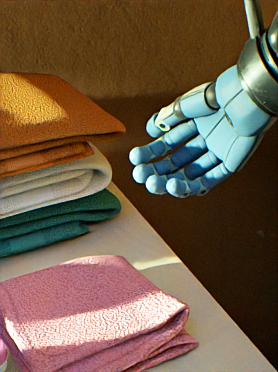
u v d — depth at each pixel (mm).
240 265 1245
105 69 984
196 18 982
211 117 609
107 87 999
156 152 646
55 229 782
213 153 631
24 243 769
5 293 654
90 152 746
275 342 1376
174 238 1173
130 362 598
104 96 1005
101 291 671
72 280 683
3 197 757
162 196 1123
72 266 691
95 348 611
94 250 772
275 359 1402
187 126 637
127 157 1068
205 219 1170
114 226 806
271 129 1113
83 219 792
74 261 696
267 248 1242
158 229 1155
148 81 1012
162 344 613
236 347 627
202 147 638
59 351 612
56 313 654
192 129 637
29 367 617
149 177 629
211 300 683
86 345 615
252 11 529
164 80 1018
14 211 754
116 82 999
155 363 615
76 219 789
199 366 613
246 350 623
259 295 1297
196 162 639
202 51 1010
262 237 1225
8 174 726
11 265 764
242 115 559
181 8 968
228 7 986
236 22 1001
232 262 1236
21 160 724
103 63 979
